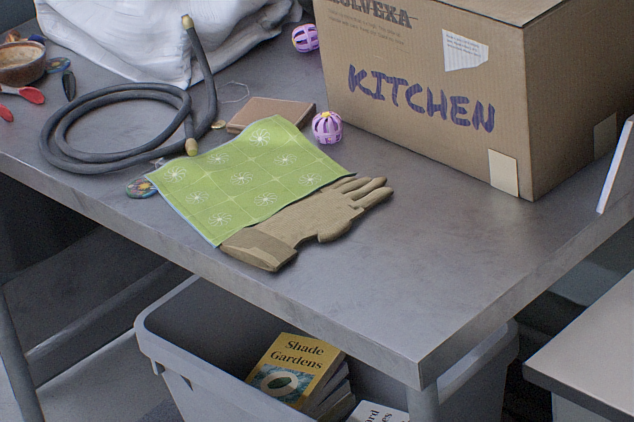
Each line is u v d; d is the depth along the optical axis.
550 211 1.783
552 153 1.796
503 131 1.780
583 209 1.777
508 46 1.697
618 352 1.689
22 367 2.668
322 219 1.811
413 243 1.765
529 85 1.711
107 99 2.188
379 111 1.966
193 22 2.153
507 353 2.258
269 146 2.011
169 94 2.165
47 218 2.760
